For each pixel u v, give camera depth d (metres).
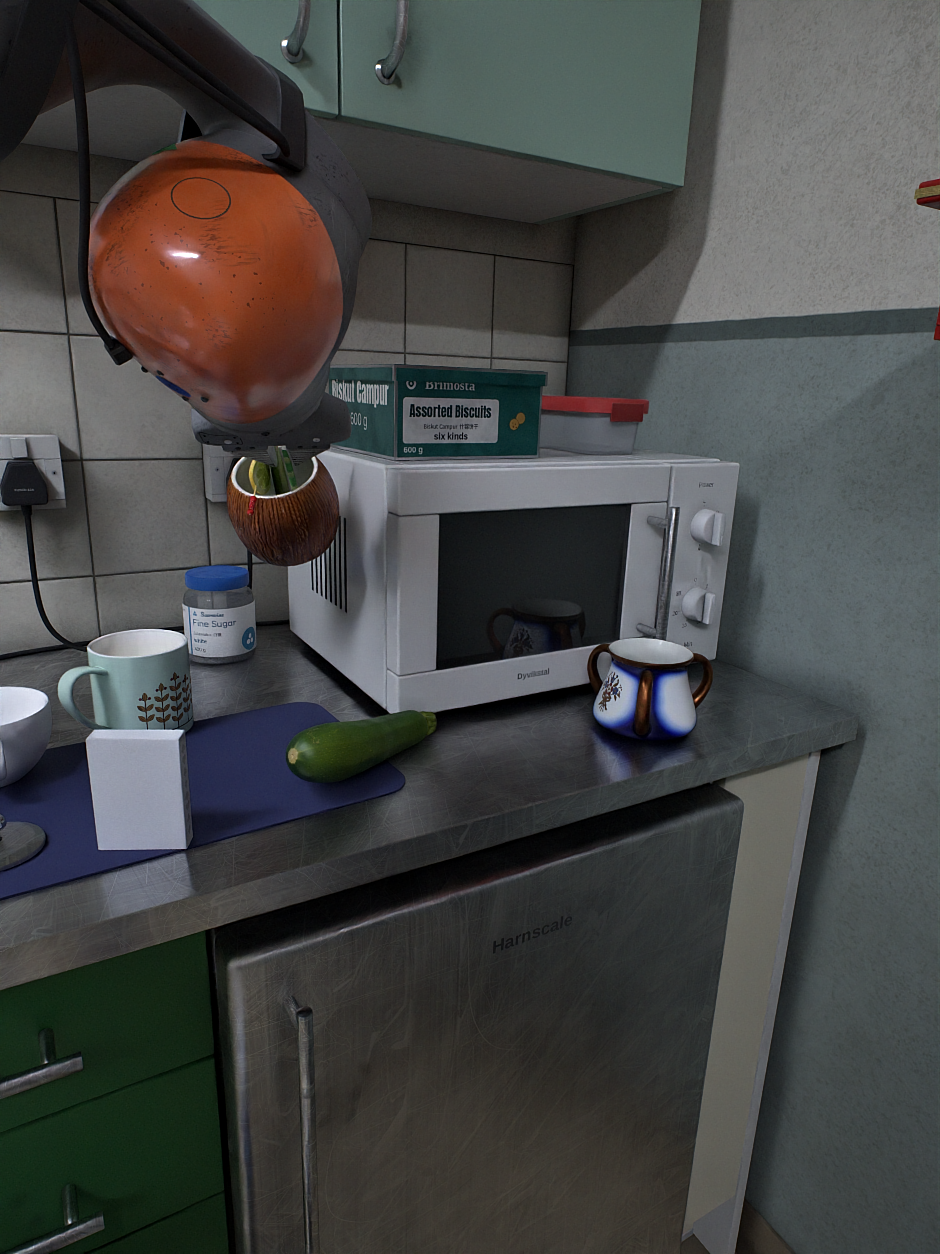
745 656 1.089
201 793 0.694
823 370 0.938
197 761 0.751
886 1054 0.972
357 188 0.447
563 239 1.278
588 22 0.875
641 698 0.792
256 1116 0.637
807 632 0.999
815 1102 1.075
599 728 0.862
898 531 0.882
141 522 1.073
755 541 1.052
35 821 0.642
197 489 1.098
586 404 0.977
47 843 0.612
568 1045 0.812
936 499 0.842
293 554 0.804
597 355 1.277
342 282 0.439
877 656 0.921
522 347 1.293
